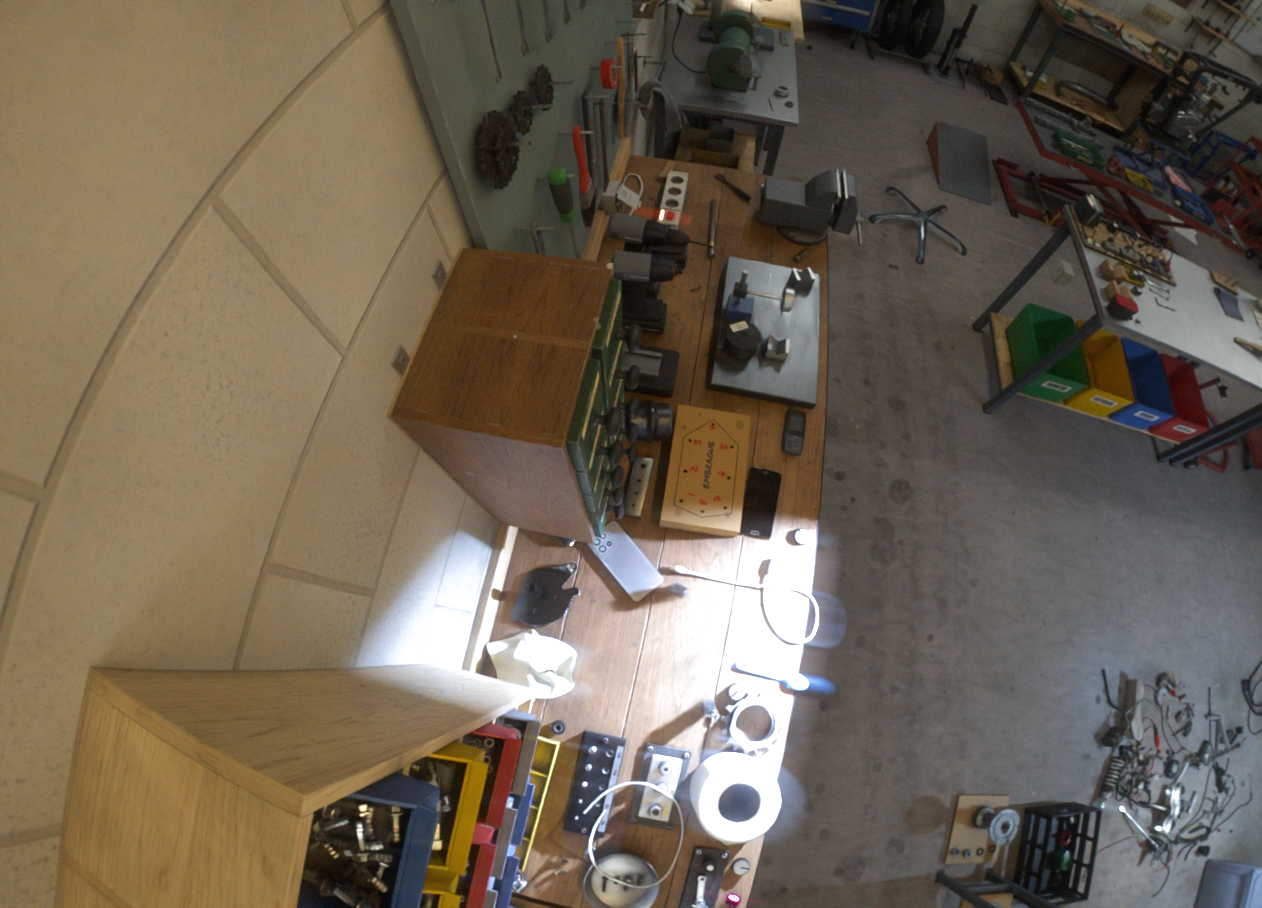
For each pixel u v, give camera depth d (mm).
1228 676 1486
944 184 2621
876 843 1490
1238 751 1334
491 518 951
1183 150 1731
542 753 915
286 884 167
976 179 2595
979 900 1141
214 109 221
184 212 228
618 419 553
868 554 1895
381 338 480
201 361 271
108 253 188
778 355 1133
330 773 219
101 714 194
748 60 1499
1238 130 2383
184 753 189
